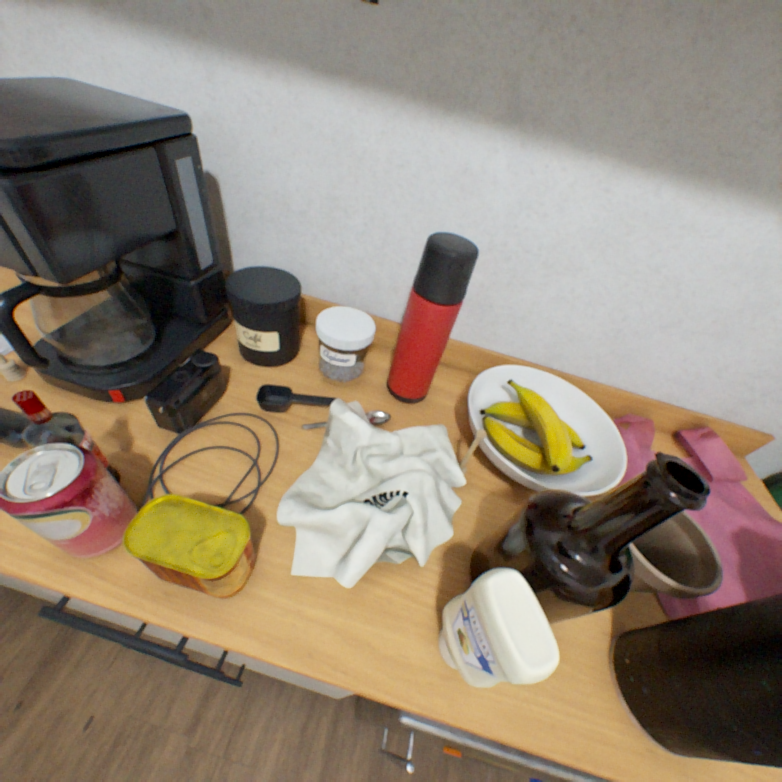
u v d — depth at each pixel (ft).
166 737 2.788
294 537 1.276
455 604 1.007
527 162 1.407
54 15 1.441
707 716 0.880
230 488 1.359
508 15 1.149
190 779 2.662
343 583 1.044
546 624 0.799
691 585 1.173
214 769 2.719
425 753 3.008
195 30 1.366
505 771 3.025
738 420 2.001
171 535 0.968
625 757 1.019
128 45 1.452
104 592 1.056
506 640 0.764
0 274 1.978
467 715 1.017
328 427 1.458
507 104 1.300
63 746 2.656
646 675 1.036
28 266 1.027
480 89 1.289
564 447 1.461
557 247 1.597
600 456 1.649
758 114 1.169
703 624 0.947
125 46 1.457
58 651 3.015
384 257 1.827
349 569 1.055
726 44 1.084
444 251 1.280
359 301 2.050
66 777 2.558
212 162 1.699
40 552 1.096
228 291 1.582
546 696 1.086
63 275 1.038
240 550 0.976
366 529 1.102
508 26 1.165
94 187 1.048
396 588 1.221
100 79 1.564
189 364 1.489
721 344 1.725
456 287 1.372
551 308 1.804
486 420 1.676
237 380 1.760
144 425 1.480
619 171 1.358
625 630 1.270
